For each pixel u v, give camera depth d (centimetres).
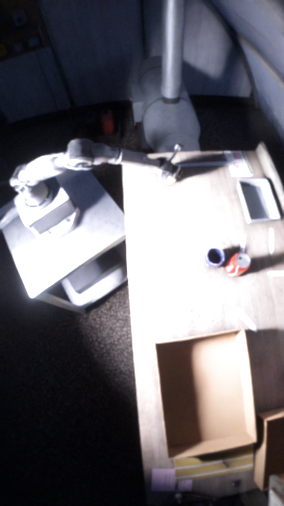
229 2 66.0
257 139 213.1
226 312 80.3
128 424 140.7
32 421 142.6
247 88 208.7
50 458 132.5
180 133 131.1
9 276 180.6
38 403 147.4
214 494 58.0
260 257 85.9
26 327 166.4
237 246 87.9
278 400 68.3
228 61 178.4
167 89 124.0
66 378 153.2
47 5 114.3
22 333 165.0
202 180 98.4
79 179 111.0
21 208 87.3
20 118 227.6
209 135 216.2
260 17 46.6
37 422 142.4
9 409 145.7
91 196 107.1
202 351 76.3
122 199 196.2
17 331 165.7
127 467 129.4
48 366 156.4
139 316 81.9
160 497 59.2
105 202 105.5
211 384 72.3
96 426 140.9
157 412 70.8
